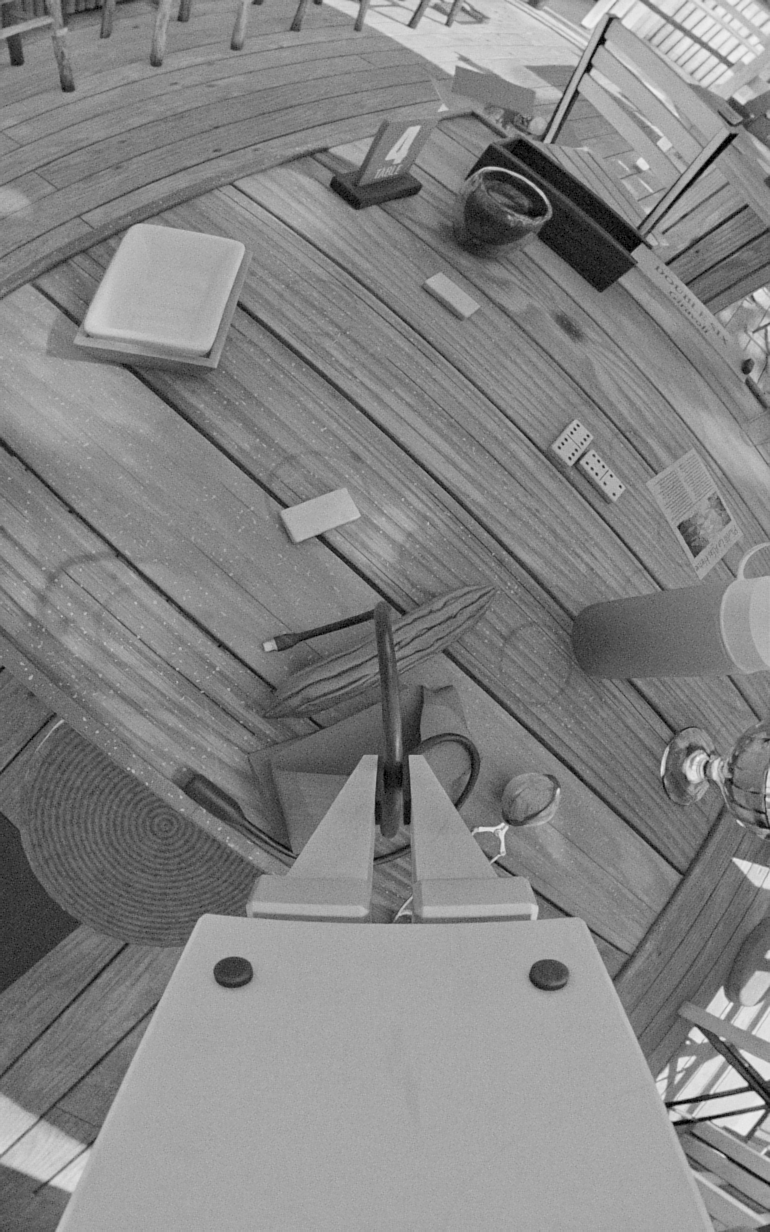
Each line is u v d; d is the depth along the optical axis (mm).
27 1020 819
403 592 395
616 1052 54
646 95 665
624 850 448
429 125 352
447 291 428
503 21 1822
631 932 446
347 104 1322
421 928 83
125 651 325
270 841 336
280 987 69
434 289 425
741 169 854
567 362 481
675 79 586
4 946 823
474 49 1645
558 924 82
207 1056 55
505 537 431
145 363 329
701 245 1240
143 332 322
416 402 415
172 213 356
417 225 439
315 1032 61
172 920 560
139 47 1068
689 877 468
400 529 399
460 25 1663
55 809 530
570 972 71
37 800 524
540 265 490
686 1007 1399
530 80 1739
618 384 504
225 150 1151
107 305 295
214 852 587
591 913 430
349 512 375
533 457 450
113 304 301
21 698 910
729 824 1544
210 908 577
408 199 440
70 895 523
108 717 317
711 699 505
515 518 436
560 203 441
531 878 411
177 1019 61
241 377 367
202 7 1164
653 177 1919
